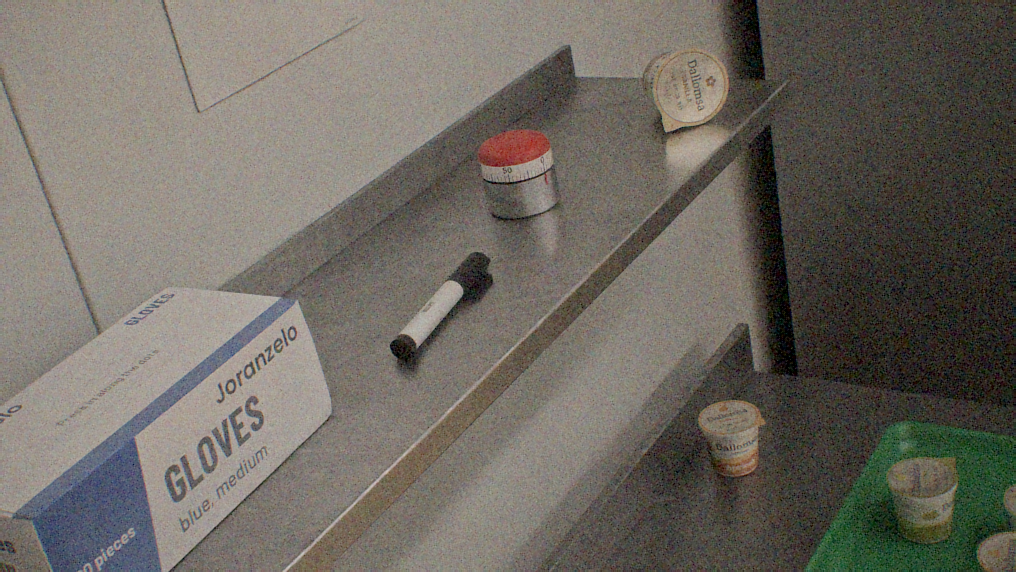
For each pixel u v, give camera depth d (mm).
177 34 986
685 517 1517
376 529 1248
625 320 1611
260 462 850
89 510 732
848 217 1763
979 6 1539
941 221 1695
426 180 1238
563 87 1412
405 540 1287
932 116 1634
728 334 1865
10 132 880
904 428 1544
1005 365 1747
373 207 1178
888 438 1530
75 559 726
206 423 804
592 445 1575
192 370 813
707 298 1796
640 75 1580
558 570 1385
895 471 1406
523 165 1112
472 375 922
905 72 1625
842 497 1496
